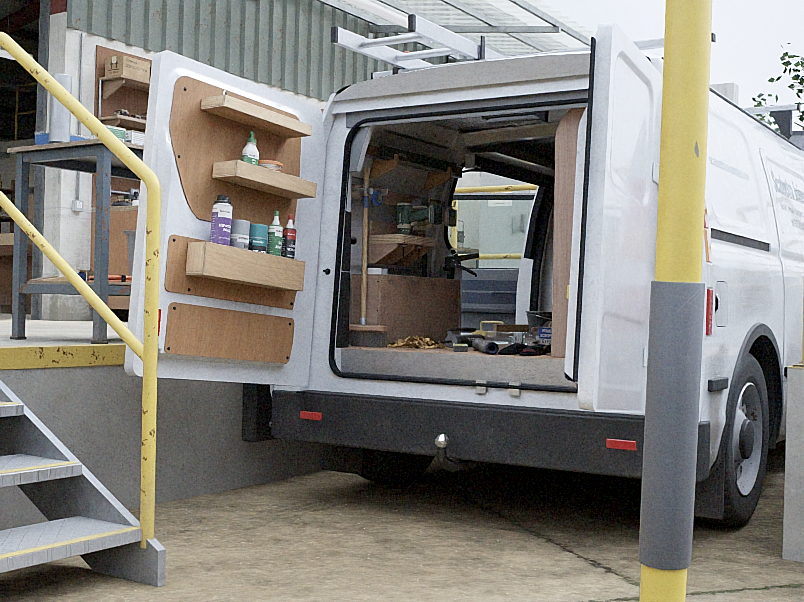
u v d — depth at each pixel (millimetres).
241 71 9746
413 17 3803
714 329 3351
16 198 4247
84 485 3039
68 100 3098
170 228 3426
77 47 8144
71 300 8147
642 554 573
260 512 3949
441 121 4591
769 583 3043
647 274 3247
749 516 3871
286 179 3729
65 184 8076
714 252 3380
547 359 3644
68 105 3095
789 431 3347
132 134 4112
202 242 3435
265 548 3367
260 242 3654
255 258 3608
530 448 3500
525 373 3688
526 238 5961
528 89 3701
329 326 4108
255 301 3738
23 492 3534
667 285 558
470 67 3803
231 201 3679
